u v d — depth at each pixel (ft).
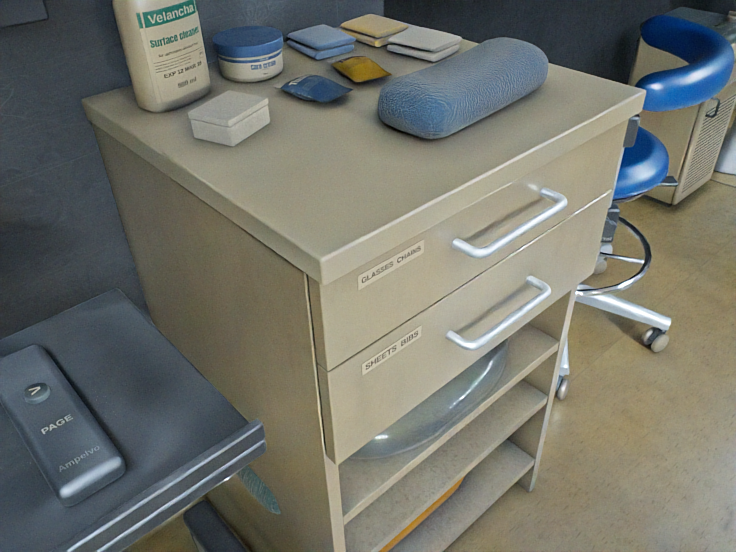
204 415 1.450
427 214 1.900
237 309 2.324
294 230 1.784
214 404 1.475
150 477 1.320
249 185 1.997
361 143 2.218
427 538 3.609
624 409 4.776
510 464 3.991
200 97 2.566
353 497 2.686
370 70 2.650
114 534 1.202
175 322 3.020
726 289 5.880
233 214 1.962
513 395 3.680
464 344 2.337
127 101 2.577
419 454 2.853
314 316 1.878
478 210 2.157
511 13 5.519
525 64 2.391
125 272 3.137
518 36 5.728
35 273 2.828
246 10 2.966
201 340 2.827
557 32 6.116
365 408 2.218
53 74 2.522
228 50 2.621
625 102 2.465
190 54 2.452
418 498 3.158
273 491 2.991
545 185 2.400
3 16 2.200
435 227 2.027
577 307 5.725
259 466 2.989
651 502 4.152
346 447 2.246
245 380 2.603
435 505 3.640
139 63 2.352
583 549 3.907
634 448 4.493
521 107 2.436
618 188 4.211
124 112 2.487
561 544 3.936
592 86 2.590
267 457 2.831
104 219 2.939
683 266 6.175
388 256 1.925
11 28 2.356
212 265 2.325
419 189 1.952
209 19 2.863
